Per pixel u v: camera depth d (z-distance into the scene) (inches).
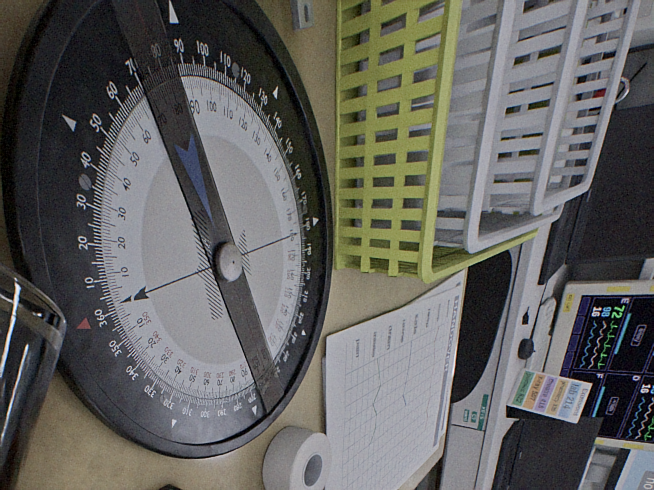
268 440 12.24
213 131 7.97
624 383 63.31
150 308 7.95
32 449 7.20
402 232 10.77
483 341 43.21
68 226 6.51
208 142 7.95
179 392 9.02
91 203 6.67
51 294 6.47
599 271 68.88
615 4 13.62
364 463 17.33
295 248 10.58
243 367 10.31
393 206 10.66
